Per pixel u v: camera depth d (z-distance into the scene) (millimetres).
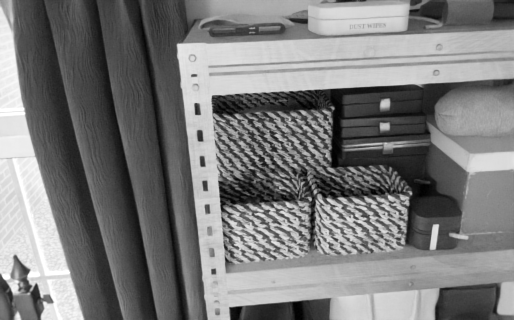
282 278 705
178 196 888
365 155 825
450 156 772
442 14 660
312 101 917
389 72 589
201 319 1006
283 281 707
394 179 762
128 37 754
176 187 885
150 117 818
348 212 692
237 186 783
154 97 880
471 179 726
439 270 734
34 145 846
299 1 912
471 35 579
